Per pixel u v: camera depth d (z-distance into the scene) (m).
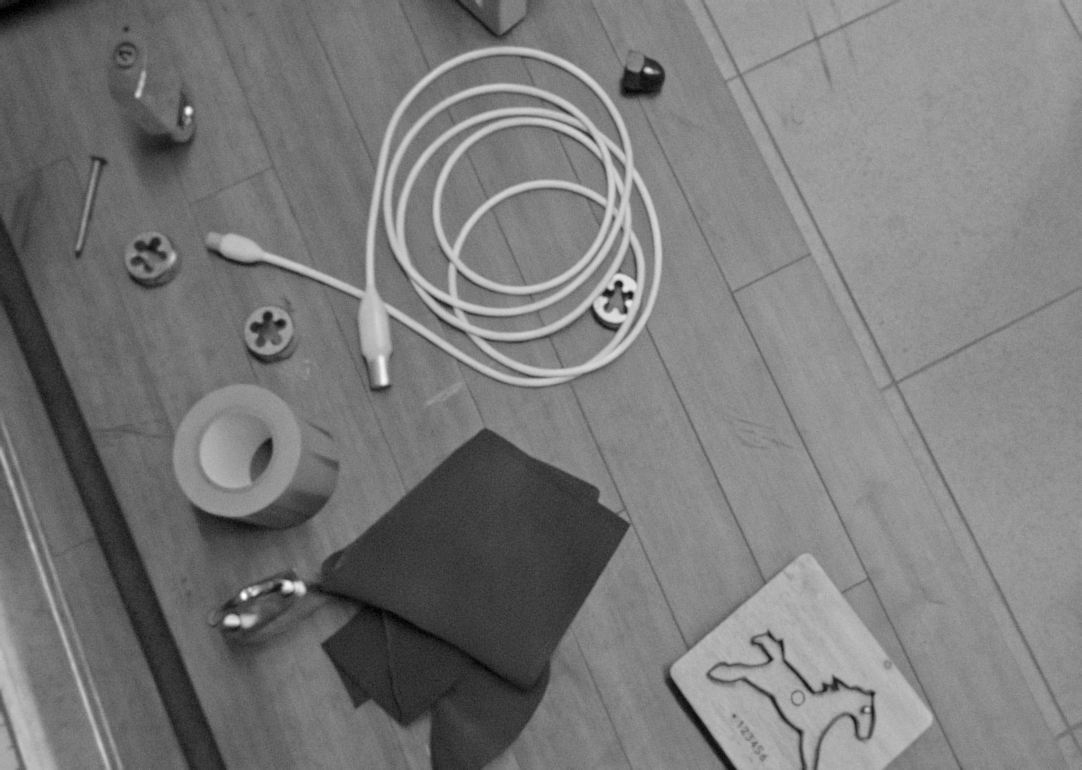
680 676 0.468
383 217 0.524
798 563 0.478
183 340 0.510
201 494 0.445
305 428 0.461
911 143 1.511
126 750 0.473
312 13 0.544
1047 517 1.411
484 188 0.528
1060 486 1.419
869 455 0.506
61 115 0.530
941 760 0.480
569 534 0.493
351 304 0.515
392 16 0.545
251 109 0.533
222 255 0.518
